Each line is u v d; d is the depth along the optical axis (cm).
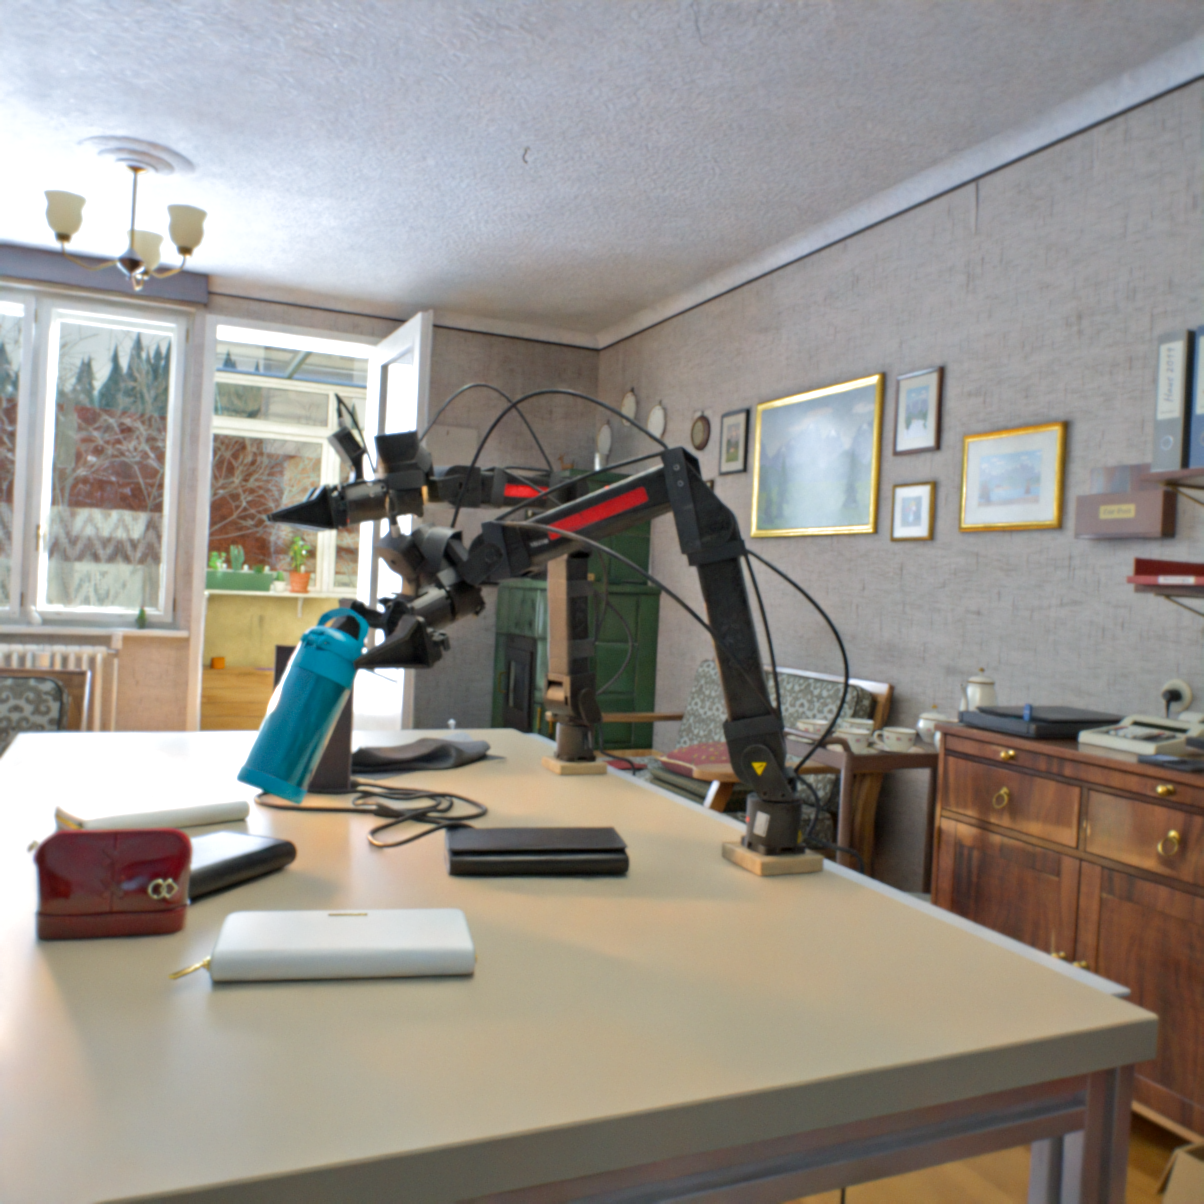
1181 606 244.9
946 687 336.6
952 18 254.0
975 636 325.8
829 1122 65.4
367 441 578.7
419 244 450.8
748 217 398.4
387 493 140.4
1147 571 238.0
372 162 362.8
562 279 492.7
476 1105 59.6
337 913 85.1
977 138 319.6
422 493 141.2
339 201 402.8
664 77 291.8
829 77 286.8
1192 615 258.4
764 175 357.3
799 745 284.2
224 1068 62.4
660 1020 72.8
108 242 467.9
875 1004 77.5
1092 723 254.6
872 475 372.9
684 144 335.6
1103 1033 75.2
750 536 448.9
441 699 575.1
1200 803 203.2
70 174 386.5
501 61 287.3
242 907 92.4
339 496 136.0
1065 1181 77.6
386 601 119.0
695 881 108.1
